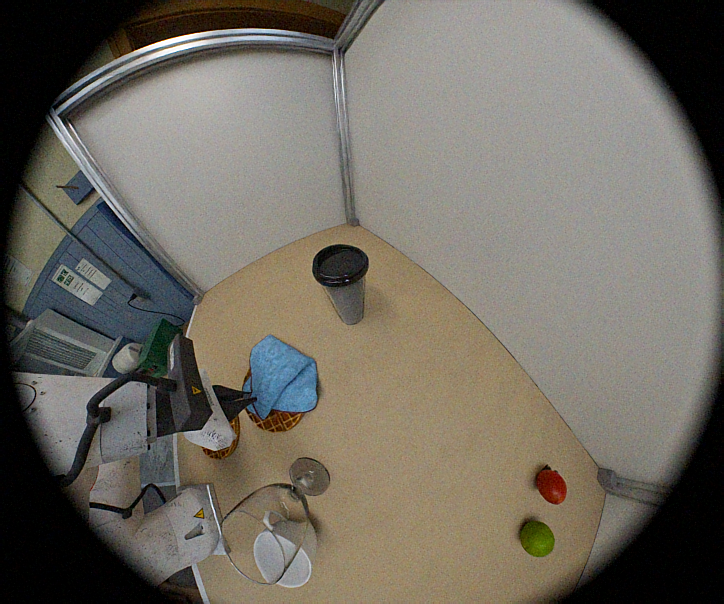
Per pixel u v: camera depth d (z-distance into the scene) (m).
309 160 0.382
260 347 0.250
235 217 0.357
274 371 0.201
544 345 0.136
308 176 0.432
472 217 0.217
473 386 0.199
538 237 0.113
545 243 0.105
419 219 0.352
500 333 0.248
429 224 0.332
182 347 0.066
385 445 0.149
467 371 0.224
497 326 0.253
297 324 0.320
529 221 0.117
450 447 0.127
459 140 0.134
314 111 0.230
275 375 0.192
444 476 0.089
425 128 0.162
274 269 0.474
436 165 0.211
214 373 0.201
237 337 0.283
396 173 0.318
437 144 0.173
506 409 0.142
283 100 0.150
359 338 0.297
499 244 0.190
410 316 0.328
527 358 0.177
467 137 0.119
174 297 0.386
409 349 0.275
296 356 0.237
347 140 0.360
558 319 0.106
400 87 0.110
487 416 0.148
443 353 0.261
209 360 0.220
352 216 0.665
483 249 0.229
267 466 0.094
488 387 0.189
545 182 0.064
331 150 0.391
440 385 0.216
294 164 0.363
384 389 0.224
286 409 0.171
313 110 0.225
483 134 0.094
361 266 0.196
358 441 0.156
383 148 0.288
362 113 0.233
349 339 0.296
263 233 0.485
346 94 0.198
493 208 0.166
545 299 0.128
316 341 0.292
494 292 0.240
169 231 0.174
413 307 0.345
